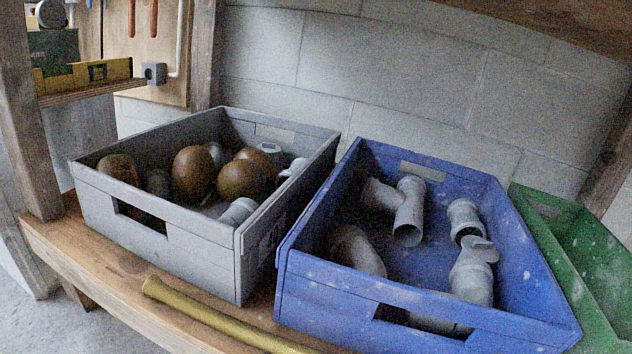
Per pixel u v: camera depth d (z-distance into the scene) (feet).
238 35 2.286
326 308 0.876
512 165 2.012
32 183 1.086
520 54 1.669
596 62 1.477
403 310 1.102
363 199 1.652
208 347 0.892
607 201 1.623
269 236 1.122
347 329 0.891
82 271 1.061
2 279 1.552
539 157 1.907
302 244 0.996
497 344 0.729
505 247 1.268
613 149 1.488
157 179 1.416
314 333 0.955
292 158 2.157
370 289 0.784
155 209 0.953
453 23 1.747
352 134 2.360
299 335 0.991
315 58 2.185
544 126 1.803
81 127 1.615
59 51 1.612
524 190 1.679
